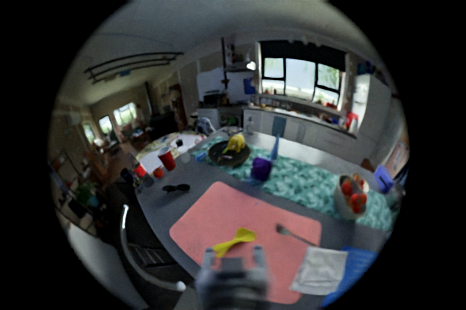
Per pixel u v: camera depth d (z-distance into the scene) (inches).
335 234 5.75
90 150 45.62
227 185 16.33
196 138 45.73
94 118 75.86
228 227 10.63
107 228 20.62
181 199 14.32
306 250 5.95
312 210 10.29
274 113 58.80
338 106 41.69
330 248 4.60
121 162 84.28
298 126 51.92
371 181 7.83
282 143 26.29
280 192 14.15
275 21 23.50
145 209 11.97
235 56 55.81
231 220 11.42
